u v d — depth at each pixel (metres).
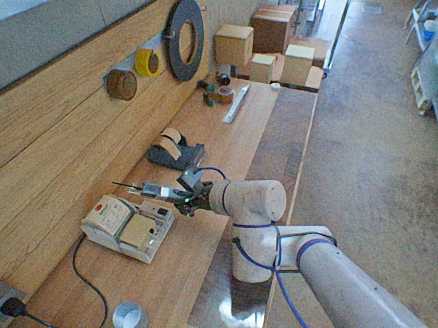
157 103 1.224
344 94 3.126
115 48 0.875
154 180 1.129
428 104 2.737
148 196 0.802
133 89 0.943
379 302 0.336
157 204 0.961
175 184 1.114
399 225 1.959
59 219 0.838
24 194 0.699
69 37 0.740
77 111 0.794
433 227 1.946
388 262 1.773
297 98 1.524
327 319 1.548
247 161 1.199
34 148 0.691
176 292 0.824
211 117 1.416
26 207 0.715
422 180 2.244
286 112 1.436
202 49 1.445
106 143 0.959
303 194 2.158
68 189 0.841
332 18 4.761
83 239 0.946
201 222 0.992
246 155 1.225
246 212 0.626
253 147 1.260
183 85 1.430
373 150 2.492
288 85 2.178
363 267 1.752
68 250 0.914
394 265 1.759
